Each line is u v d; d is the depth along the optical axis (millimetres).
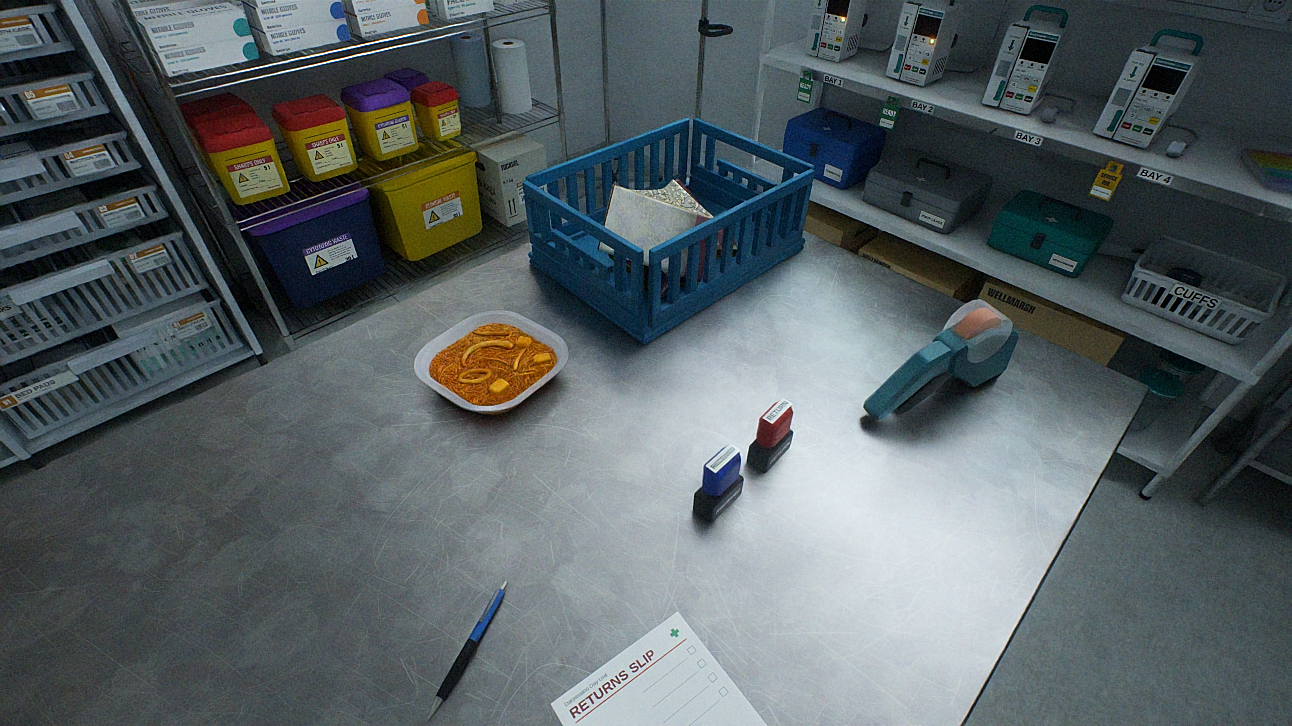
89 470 758
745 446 804
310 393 860
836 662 607
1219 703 1478
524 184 985
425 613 635
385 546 690
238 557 677
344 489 744
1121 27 1761
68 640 609
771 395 873
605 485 755
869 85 1889
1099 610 1641
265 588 652
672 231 977
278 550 684
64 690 576
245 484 747
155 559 674
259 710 566
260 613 632
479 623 619
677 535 707
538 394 866
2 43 1413
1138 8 1717
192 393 2161
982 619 641
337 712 566
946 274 2142
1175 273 1767
